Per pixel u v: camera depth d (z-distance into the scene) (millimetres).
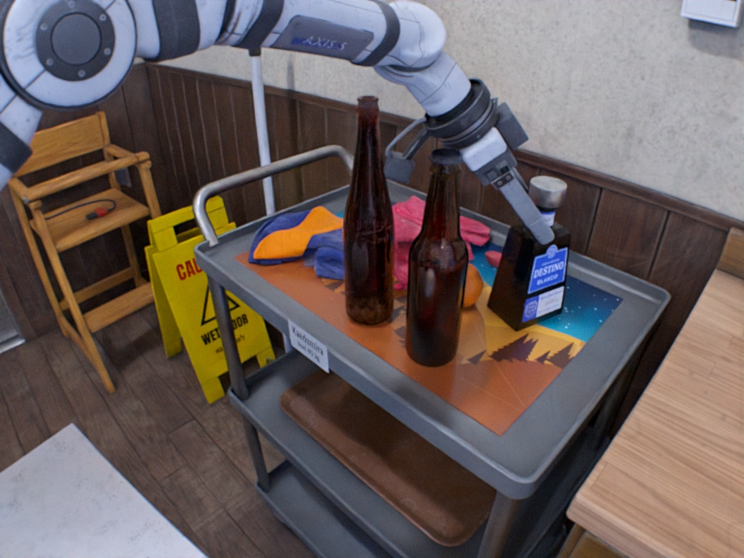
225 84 1327
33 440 1344
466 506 715
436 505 717
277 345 1751
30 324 1705
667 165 617
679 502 325
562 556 408
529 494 410
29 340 1721
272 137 1261
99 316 1439
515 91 736
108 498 494
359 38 345
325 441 815
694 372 441
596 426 776
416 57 386
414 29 377
